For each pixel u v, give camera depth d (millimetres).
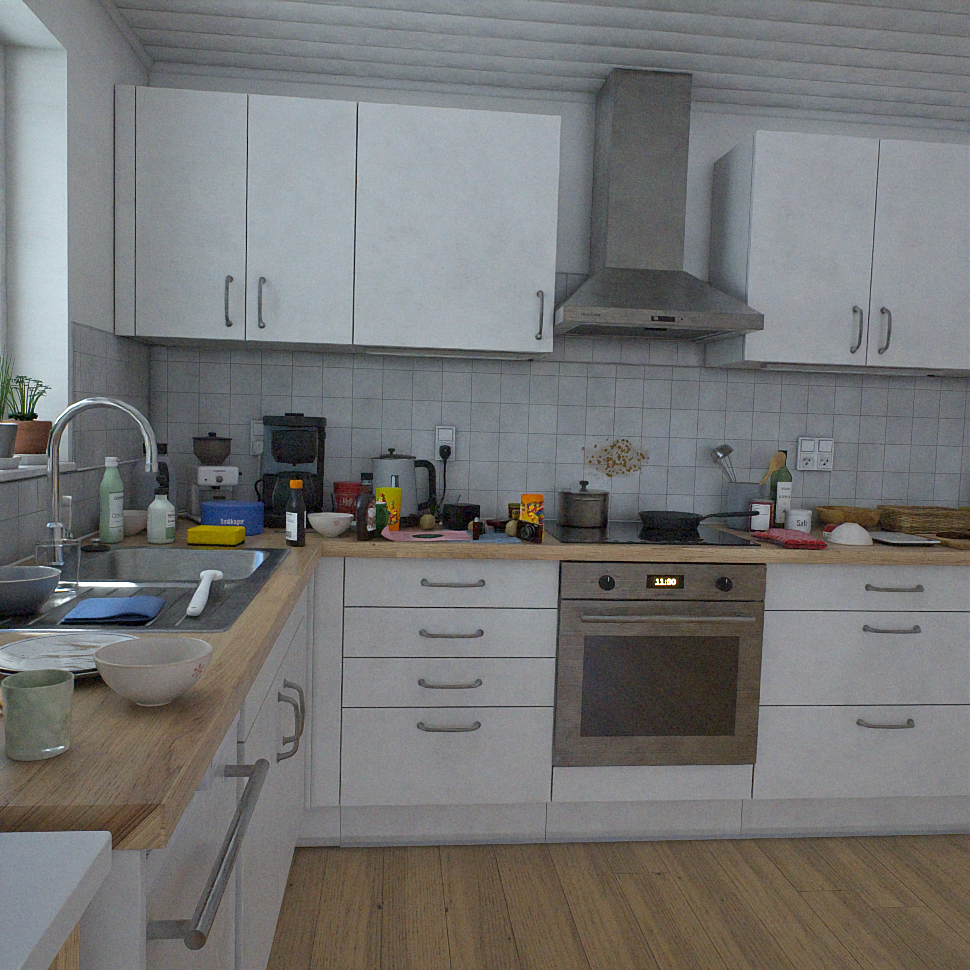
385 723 2416
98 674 1061
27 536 1911
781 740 2546
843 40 2443
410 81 2837
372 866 2393
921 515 2910
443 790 2448
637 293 2580
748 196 2681
